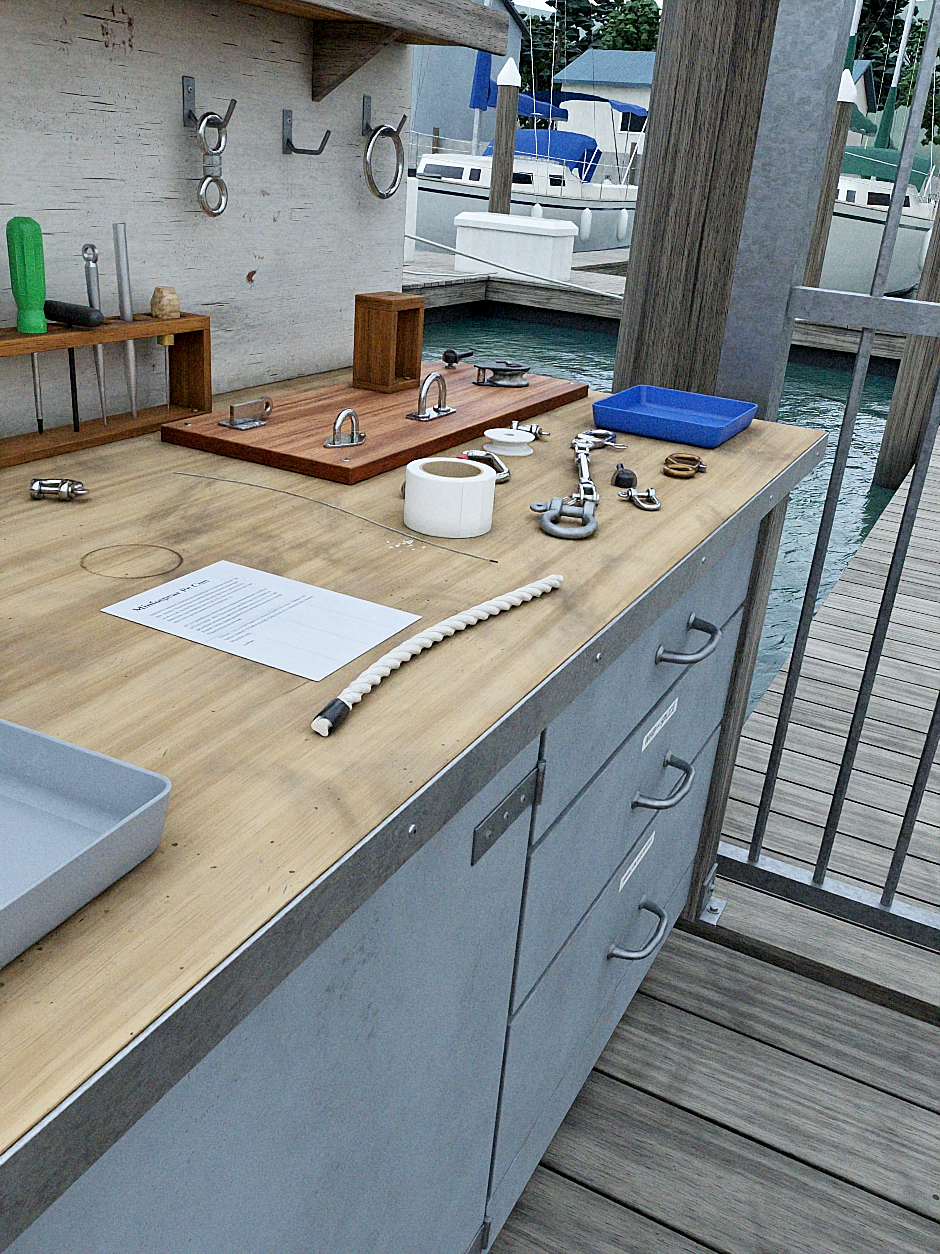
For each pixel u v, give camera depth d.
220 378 1.359
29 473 0.997
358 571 0.833
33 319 1.014
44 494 0.944
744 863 1.836
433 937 0.752
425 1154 0.856
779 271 1.486
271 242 1.381
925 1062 1.637
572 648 0.732
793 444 1.366
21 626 0.694
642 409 1.480
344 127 1.454
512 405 1.361
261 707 0.621
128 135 1.135
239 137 1.282
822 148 1.451
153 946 0.432
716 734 1.542
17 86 1.006
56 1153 0.361
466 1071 0.897
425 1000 0.770
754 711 2.679
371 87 1.485
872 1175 1.440
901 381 6.428
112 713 0.601
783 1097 1.551
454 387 1.437
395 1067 0.750
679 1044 1.630
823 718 2.672
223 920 0.449
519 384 1.472
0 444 1.042
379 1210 0.794
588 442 1.254
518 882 0.893
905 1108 1.550
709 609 1.288
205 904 0.458
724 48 1.722
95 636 0.690
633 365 1.975
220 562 0.825
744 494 1.128
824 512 1.597
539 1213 1.348
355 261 1.554
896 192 1.418
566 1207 1.359
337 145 1.451
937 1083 1.600
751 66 1.726
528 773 0.846
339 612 0.755
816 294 1.492
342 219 1.502
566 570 0.872
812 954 1.845
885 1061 1.632
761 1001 1.731
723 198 1.804
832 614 3.332
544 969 1.034
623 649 0.822
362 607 0.766
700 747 1.458
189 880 0.472
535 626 0.762
